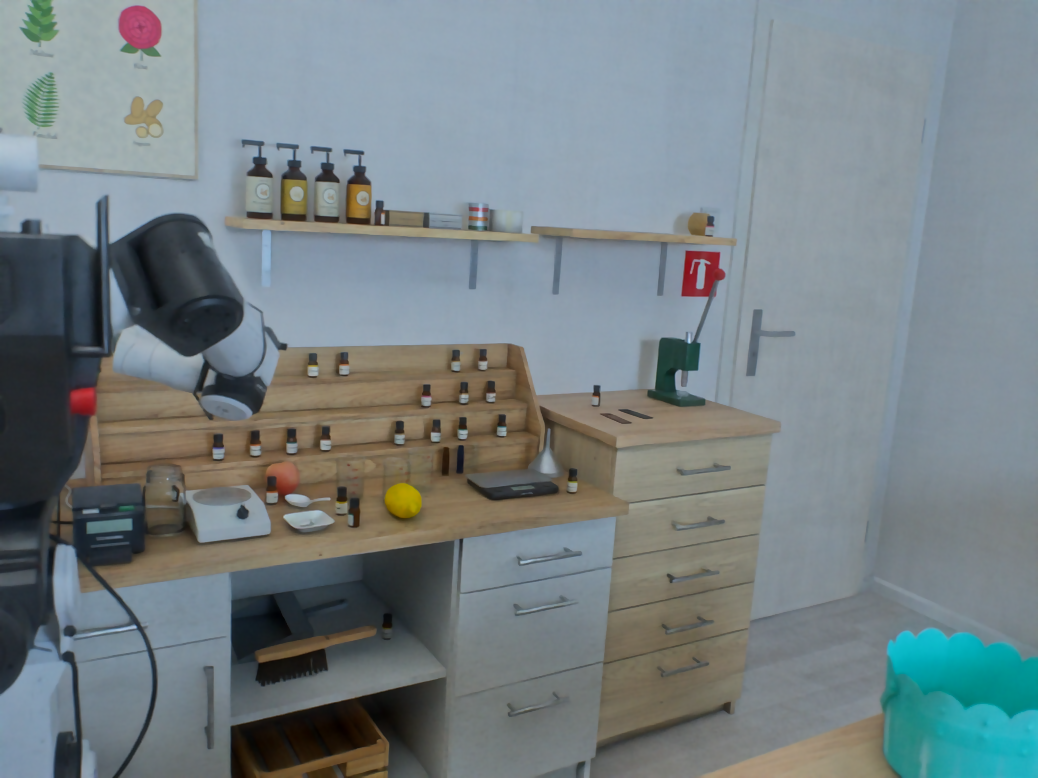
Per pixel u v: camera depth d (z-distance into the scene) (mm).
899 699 977
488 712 2081
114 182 2005
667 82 2718
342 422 2233
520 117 2488
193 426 2045
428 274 2438
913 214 3392
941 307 3406
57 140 1926
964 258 3317
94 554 1604
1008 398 3194
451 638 2012
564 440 2454
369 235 2332
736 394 3076
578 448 2397
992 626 3281
